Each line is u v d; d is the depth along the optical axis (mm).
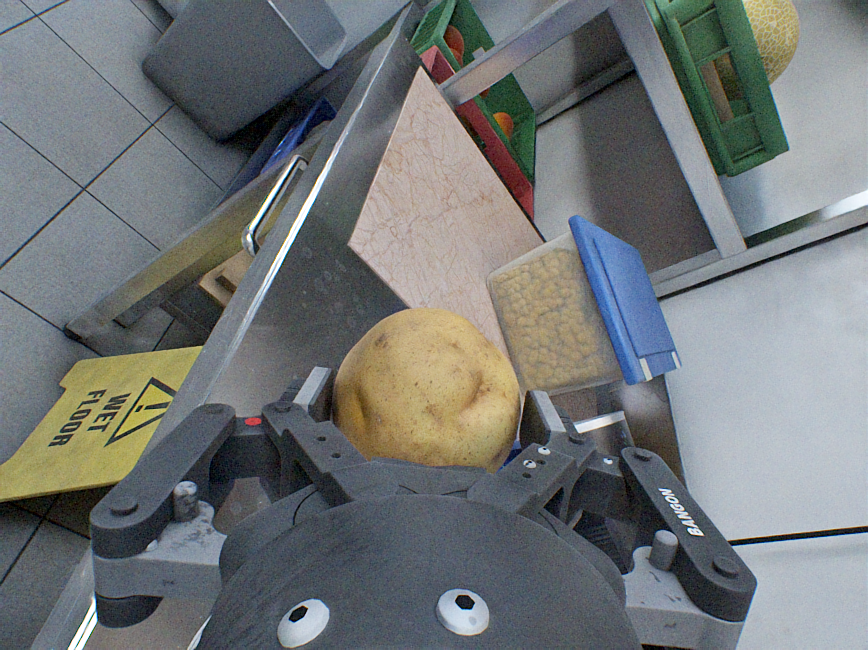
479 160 675
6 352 941
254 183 733
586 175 1257
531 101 1577
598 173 1231
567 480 142
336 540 75
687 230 943
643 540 139
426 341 184
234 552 106
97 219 1158
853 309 678
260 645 61
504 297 551
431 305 457
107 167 1222
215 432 145
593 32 1426
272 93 1375
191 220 1358
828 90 949
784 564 555
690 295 849
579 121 1449
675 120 669
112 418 834
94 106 1245
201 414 154
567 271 510
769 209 861
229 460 156
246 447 157
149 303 1056
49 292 1031
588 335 505
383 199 452
